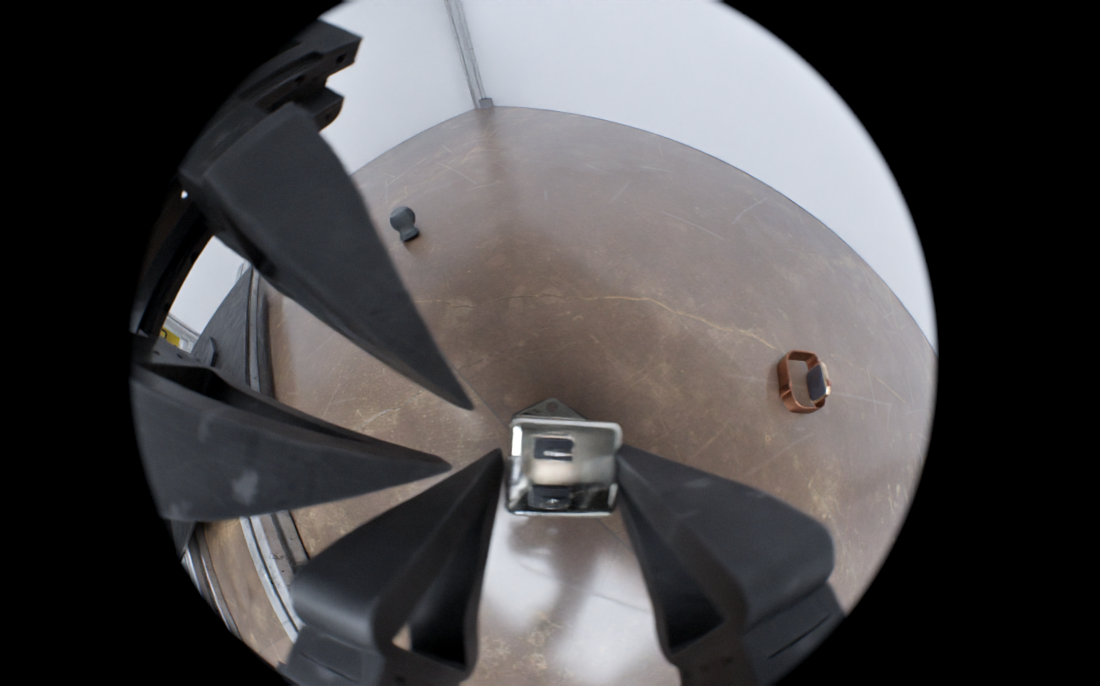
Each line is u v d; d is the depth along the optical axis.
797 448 0.135
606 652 0.103
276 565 0.109
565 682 0.095
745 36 0.105
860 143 0.093
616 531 0.140
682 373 0.176
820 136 0.141
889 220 0.116
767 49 0.100
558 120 0.417
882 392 0.124
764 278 0.199
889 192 0.094
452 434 0.181
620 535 0.139
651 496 0.051
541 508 0.071
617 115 0.374
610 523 0.143
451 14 0.287
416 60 0.362
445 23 0.308
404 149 0.478
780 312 0.182
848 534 0.090
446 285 0.242
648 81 0.274
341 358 0.226
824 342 0.162
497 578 0.136
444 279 0.246
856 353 0.148
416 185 0.357
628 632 0.108
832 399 0.141
